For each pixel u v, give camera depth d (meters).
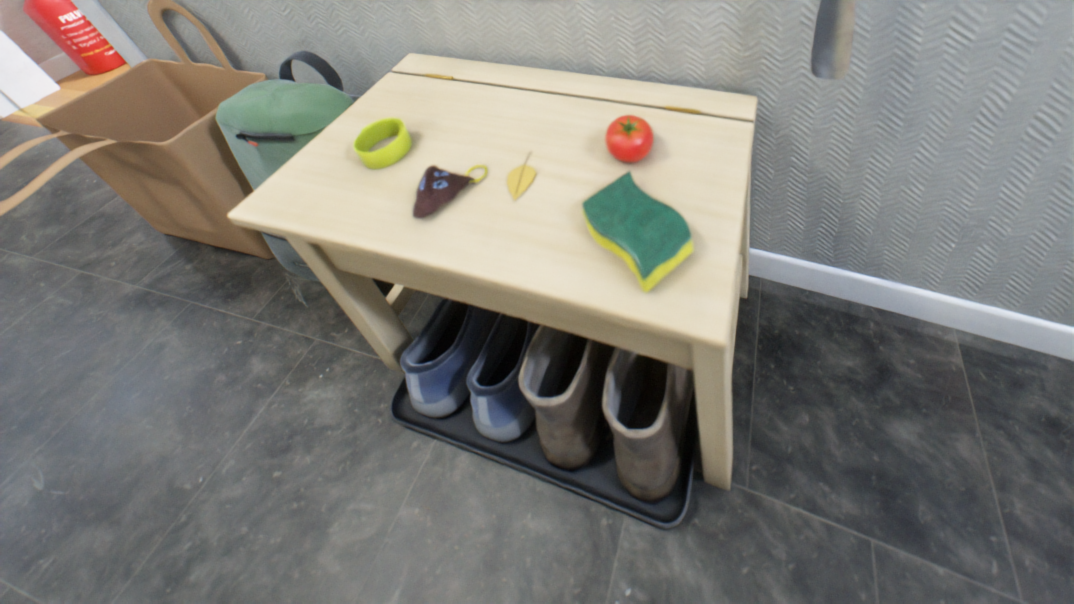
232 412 0.825
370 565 0.666
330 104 0.816
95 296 1.024
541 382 0.703
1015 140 0.606
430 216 0.554
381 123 0.652
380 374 0.842
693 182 0.557
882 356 0.795
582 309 0.464
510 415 0.720
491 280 0.488
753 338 0.828
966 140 0.626
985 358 0.785
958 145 0.634
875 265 0.808
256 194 0.608
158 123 1.109
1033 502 0.659
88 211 1.209
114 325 0.969
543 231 0.523
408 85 0.758
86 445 0.816
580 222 0.528
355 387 0.831
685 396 0.730
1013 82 0.566
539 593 0.629
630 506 0.676
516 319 0.842
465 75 0.765
